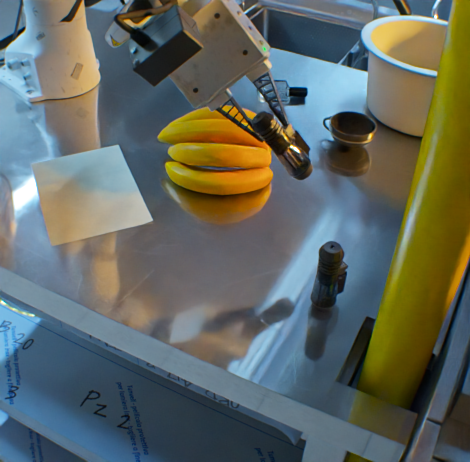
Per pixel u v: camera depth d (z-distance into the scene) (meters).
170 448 1.103
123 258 0.845
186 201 0.938
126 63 1.270
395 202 0.949
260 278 0.824
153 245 0.866
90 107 1.136
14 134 1.068
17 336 1.281
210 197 0.946
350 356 0.794
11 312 1.329
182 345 0.739
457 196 0.515
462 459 0.629
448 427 0.659
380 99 1.081
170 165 0.964
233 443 1.114
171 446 1.106
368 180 0.988
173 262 0.842
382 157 1.037
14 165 0.999
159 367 0.781
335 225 0.906
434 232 0.547
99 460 1.100
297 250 0.865
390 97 1.057
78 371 1.222
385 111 1.084
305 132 1.087
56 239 0.869
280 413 0.715
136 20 0.660
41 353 1.251
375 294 0.807
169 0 0.661
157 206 0.928
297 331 0.759
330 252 0.718
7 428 1.466
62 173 0.984
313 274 0.831
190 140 0.951
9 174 0.981
